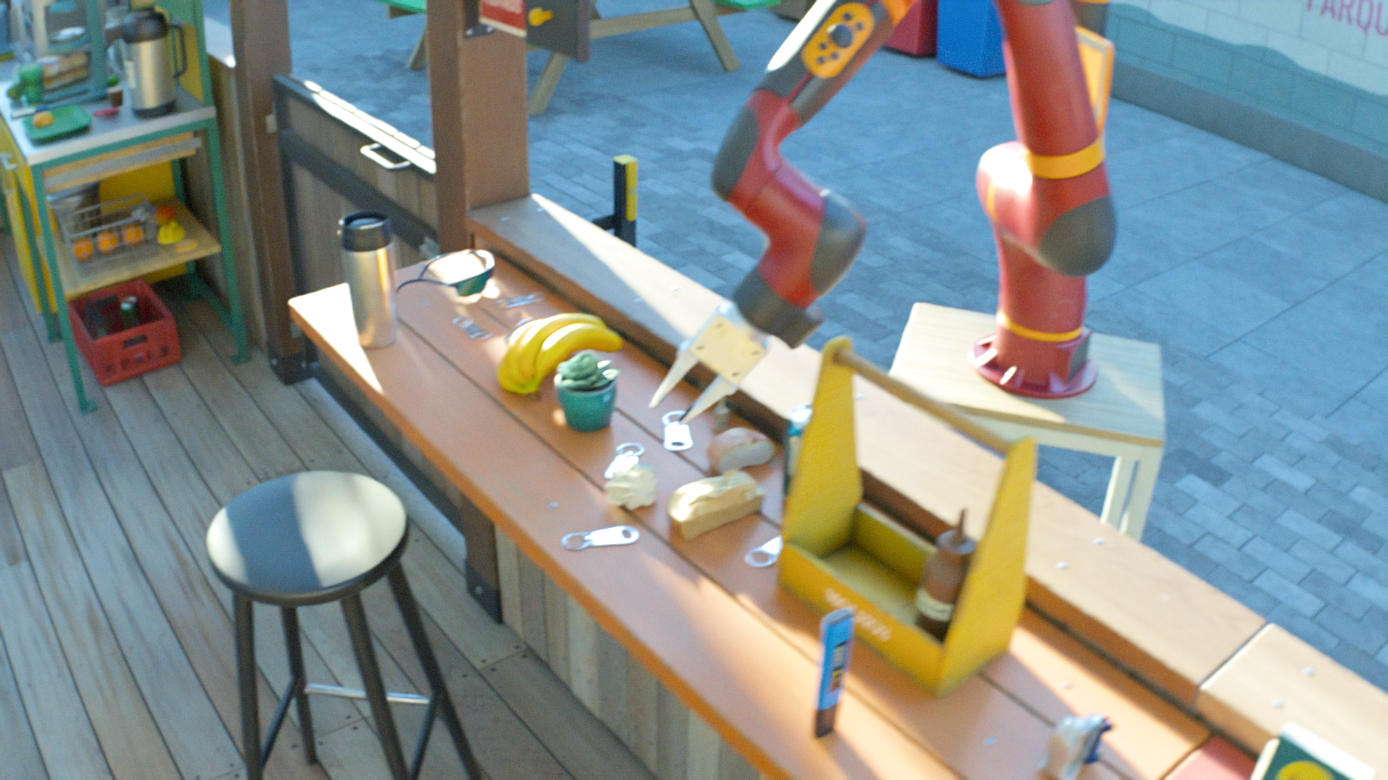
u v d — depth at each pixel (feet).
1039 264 5.729
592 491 5.115
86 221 12.016
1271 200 17.593
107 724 7.828
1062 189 4.805
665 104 20.558
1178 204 17.166
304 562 5.753
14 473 10.549
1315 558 9.626
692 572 4.651
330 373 11.649
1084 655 4.201
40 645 8.491
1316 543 9.821
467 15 6.818
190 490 10.426
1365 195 18.214
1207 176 18.405
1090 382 5.979
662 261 14.807
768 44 24.515
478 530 8.783
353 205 9.842
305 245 11.212
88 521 9.946
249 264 12.189
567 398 5.423
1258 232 16.347
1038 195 4.917
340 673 8.482
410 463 10.369
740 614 4.436
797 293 4.686
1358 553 9.656
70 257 11.661
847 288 14.247
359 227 5.942
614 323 6.299
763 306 4.737
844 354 4.182
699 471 5.277
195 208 13.667
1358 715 3.598
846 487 4.585
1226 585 9.357
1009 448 3.640
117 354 11.971
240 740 7.820
